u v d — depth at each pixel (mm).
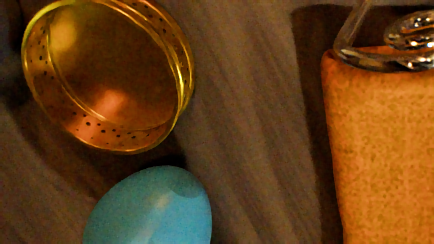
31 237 436
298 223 353
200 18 312
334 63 282
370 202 310
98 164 382
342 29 212
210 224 340
